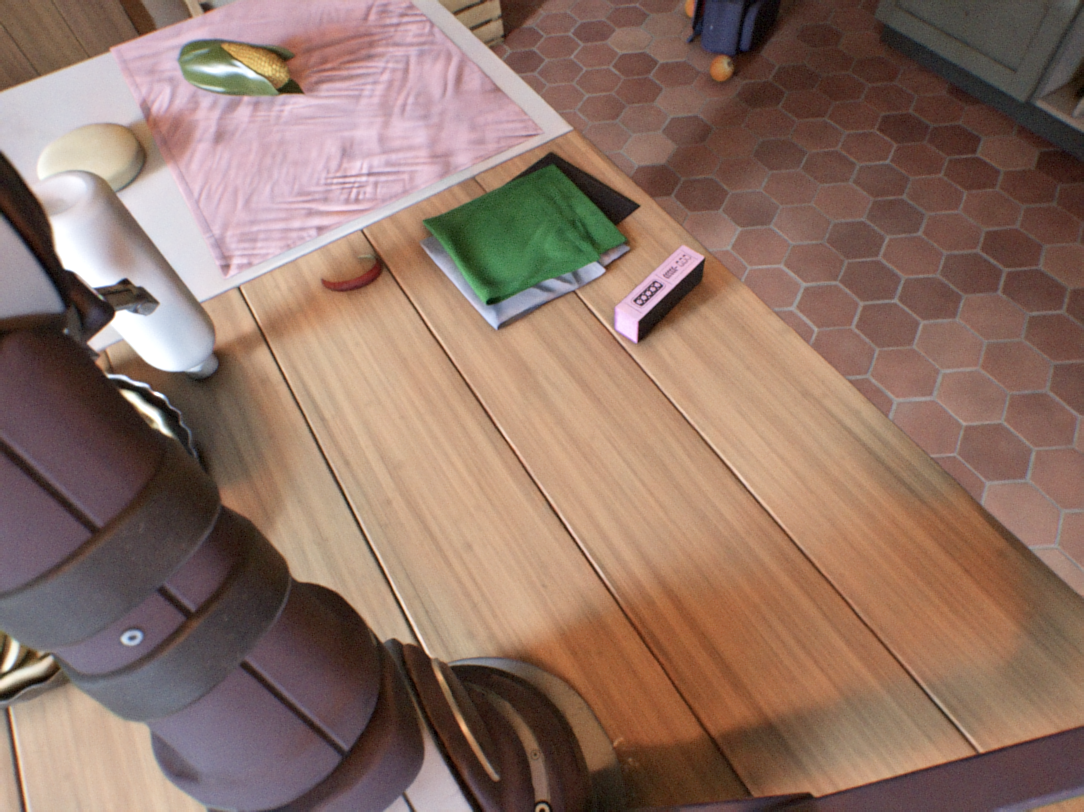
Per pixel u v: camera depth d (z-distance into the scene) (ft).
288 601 0.517
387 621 1.663
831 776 1.428
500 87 2.748
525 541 1.744
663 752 1.474
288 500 1.853
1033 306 5.620
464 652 1.612
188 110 2.815
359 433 1.948
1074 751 1.010
